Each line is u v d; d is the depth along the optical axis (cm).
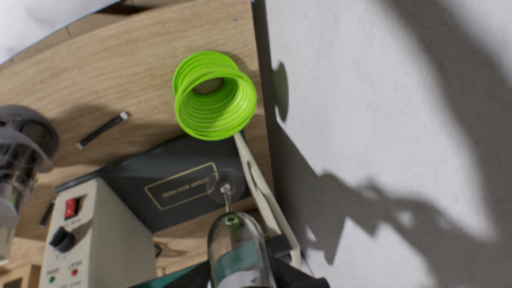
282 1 31.6
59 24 36.0
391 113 20.1
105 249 32.4
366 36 19.6
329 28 24.2
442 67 13.8
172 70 36.9
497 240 12.7
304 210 56.0
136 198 46.8
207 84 40.8
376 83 20.6
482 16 10.0
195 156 46.1
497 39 9.7
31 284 46.3
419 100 16.7
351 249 37.2
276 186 77.2
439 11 12.4
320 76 29.7
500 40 9.6
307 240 62.2
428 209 18.9
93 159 40.5
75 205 34.7
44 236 46.0
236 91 39.4
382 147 22.8
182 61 36.5
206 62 37.5
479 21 10.3
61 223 32.9
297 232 70.3
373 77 20.7
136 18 30.0
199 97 40.3
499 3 8.8
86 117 35.4
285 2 30.9
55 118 33.1
